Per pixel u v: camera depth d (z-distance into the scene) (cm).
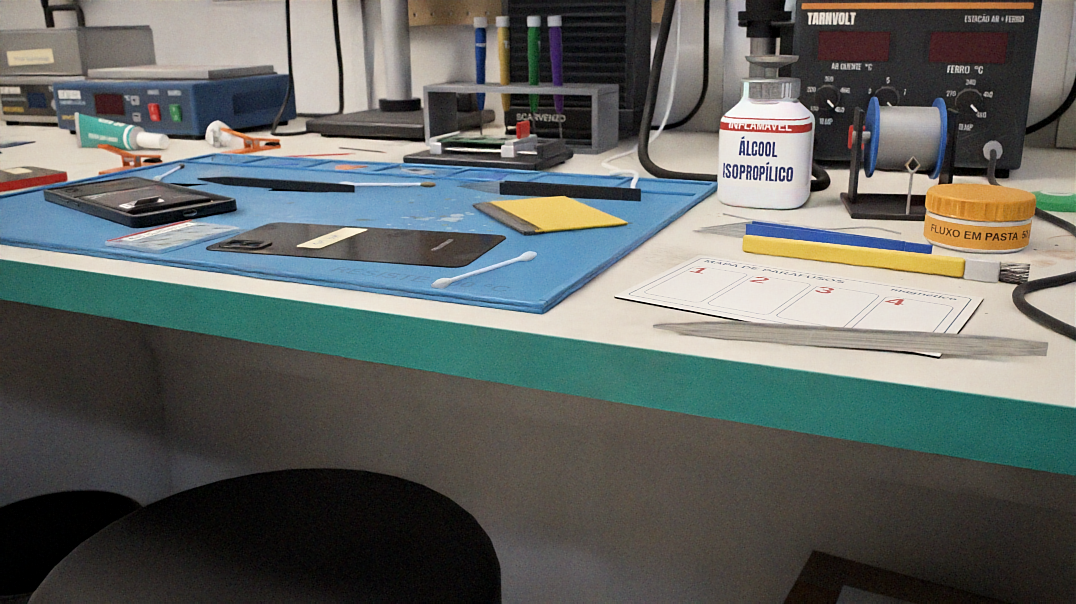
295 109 115.6
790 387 33.9
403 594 58.7
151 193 63.5
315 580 60.3
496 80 111.8
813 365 34.0
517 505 128.9
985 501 101.4
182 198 62.2
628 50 91.6
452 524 66.9
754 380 34.5
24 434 129.7
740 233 53.5
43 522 121.9
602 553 125.2
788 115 59.3
